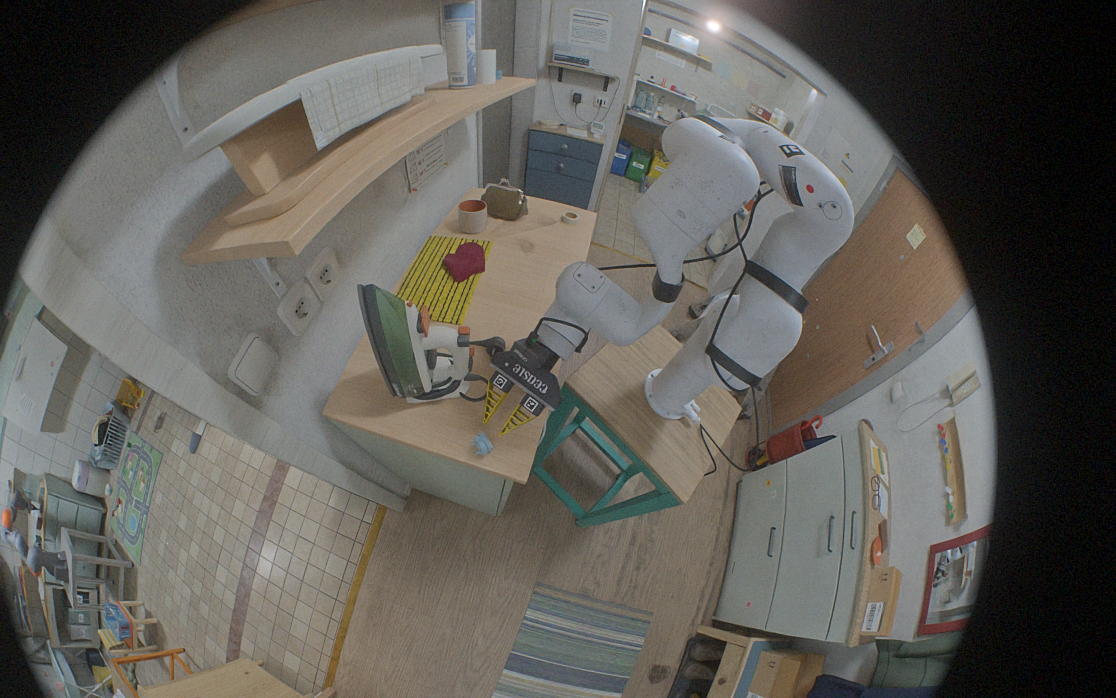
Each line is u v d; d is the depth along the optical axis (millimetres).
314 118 138
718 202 185
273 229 179
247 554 1335
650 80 1188
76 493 970
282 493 1434
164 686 487
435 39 255
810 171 91
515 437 592
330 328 560
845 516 615
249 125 91
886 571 359
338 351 617
